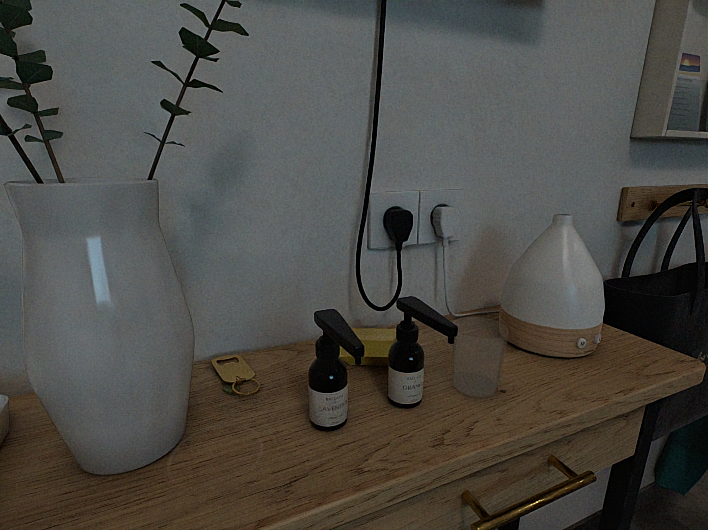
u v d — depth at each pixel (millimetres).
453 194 611
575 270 494
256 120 476
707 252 986
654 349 541
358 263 544
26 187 254
